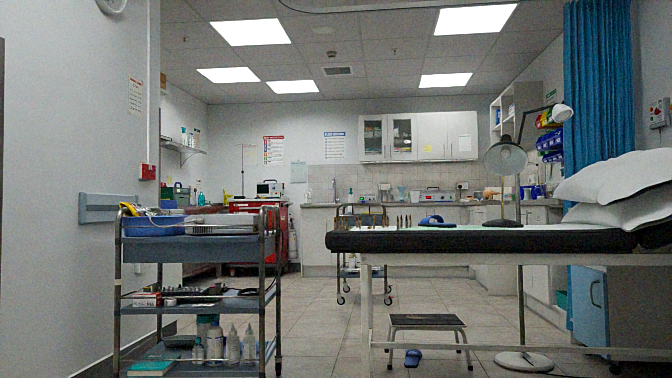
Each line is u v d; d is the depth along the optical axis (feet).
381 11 11.887
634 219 5.920
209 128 22.097
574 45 9.627
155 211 7.293
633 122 9.340
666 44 8.643
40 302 6.430
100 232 7.775
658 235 5.921
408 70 17.021
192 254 6.708
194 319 12.287
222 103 21.928
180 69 16.572
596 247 6.008
